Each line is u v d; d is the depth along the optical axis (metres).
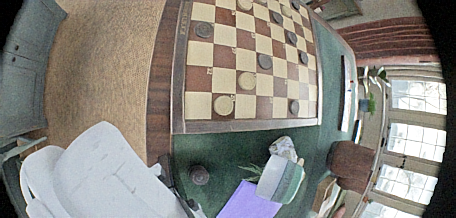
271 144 0.277
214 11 0.211
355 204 1.131
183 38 0.194
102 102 0.726
